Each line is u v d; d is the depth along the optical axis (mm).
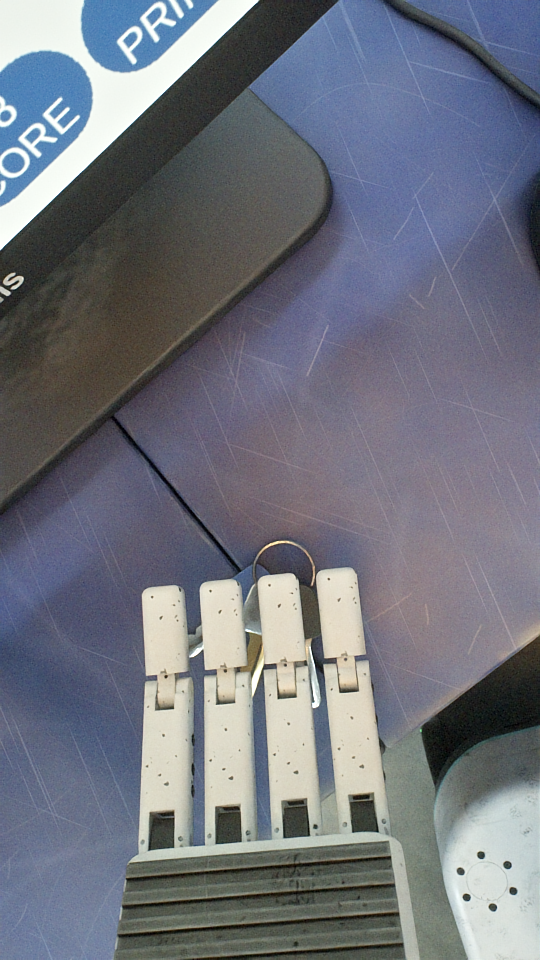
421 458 302
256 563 308
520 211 293
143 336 299
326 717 313
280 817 222
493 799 938
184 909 197
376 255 301
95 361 302
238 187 291
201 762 321
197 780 321
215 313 296
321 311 305
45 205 207
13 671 330
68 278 301
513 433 297
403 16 295
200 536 316
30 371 305
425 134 296
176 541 317
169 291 296
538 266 293
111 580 322
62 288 302
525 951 937
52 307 303
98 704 325
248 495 312
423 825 1328
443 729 1209
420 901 1335
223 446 313
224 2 191
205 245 293
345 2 298
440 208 297
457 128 294
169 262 296
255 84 304
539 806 926
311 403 307
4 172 191
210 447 313
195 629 318
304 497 309
